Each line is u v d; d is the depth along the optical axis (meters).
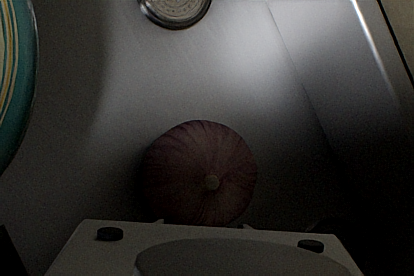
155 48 0.404
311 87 0.420
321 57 0.396
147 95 0.404
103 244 0.158
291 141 0.429
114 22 0.397
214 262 0.061
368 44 0.354
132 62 0.400
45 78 0.388
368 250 0.447
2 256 0.342
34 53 0.335
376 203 0.419
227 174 0.370
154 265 0.060
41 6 0.385
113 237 0.161
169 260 0.061
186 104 0.410
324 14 0.374
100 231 0.162
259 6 0.420
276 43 0.424
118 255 0.151
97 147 0.397
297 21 0.400
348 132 0.409
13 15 0.328
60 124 0.391
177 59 0.407
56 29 0.388
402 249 0.419
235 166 0.376
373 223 0.434
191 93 0.411
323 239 0.173
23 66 0.331
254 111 0.422
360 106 0.386
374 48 0.353
